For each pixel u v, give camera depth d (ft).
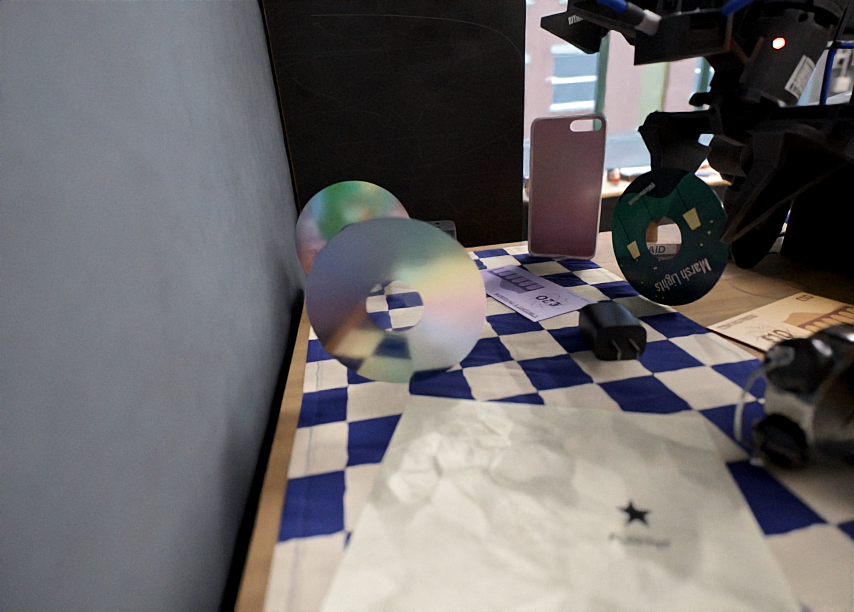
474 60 2.040
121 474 0.489
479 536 0.657
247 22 1.541
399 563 0.627
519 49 2.050
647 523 0.655
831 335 0.692
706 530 0.638
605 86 10.380
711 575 0.579
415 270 0.931
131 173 0.597
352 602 0.581
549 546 0.634
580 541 0.637
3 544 0.333
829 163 0.976
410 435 0.870
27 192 0.403
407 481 0.764
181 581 0.590
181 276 0.716
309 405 0.995
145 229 0.616
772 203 1.035
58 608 0.377
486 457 0.803
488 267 1.749
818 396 0.659
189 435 0.671
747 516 0.654
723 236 1.069
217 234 0.923
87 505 0.429
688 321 1.223
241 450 0.899
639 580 0.580
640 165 11.240
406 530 0.675
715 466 0.744
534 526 0.665
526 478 0.751
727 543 0.617
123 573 0.470
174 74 0.799
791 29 0.982
